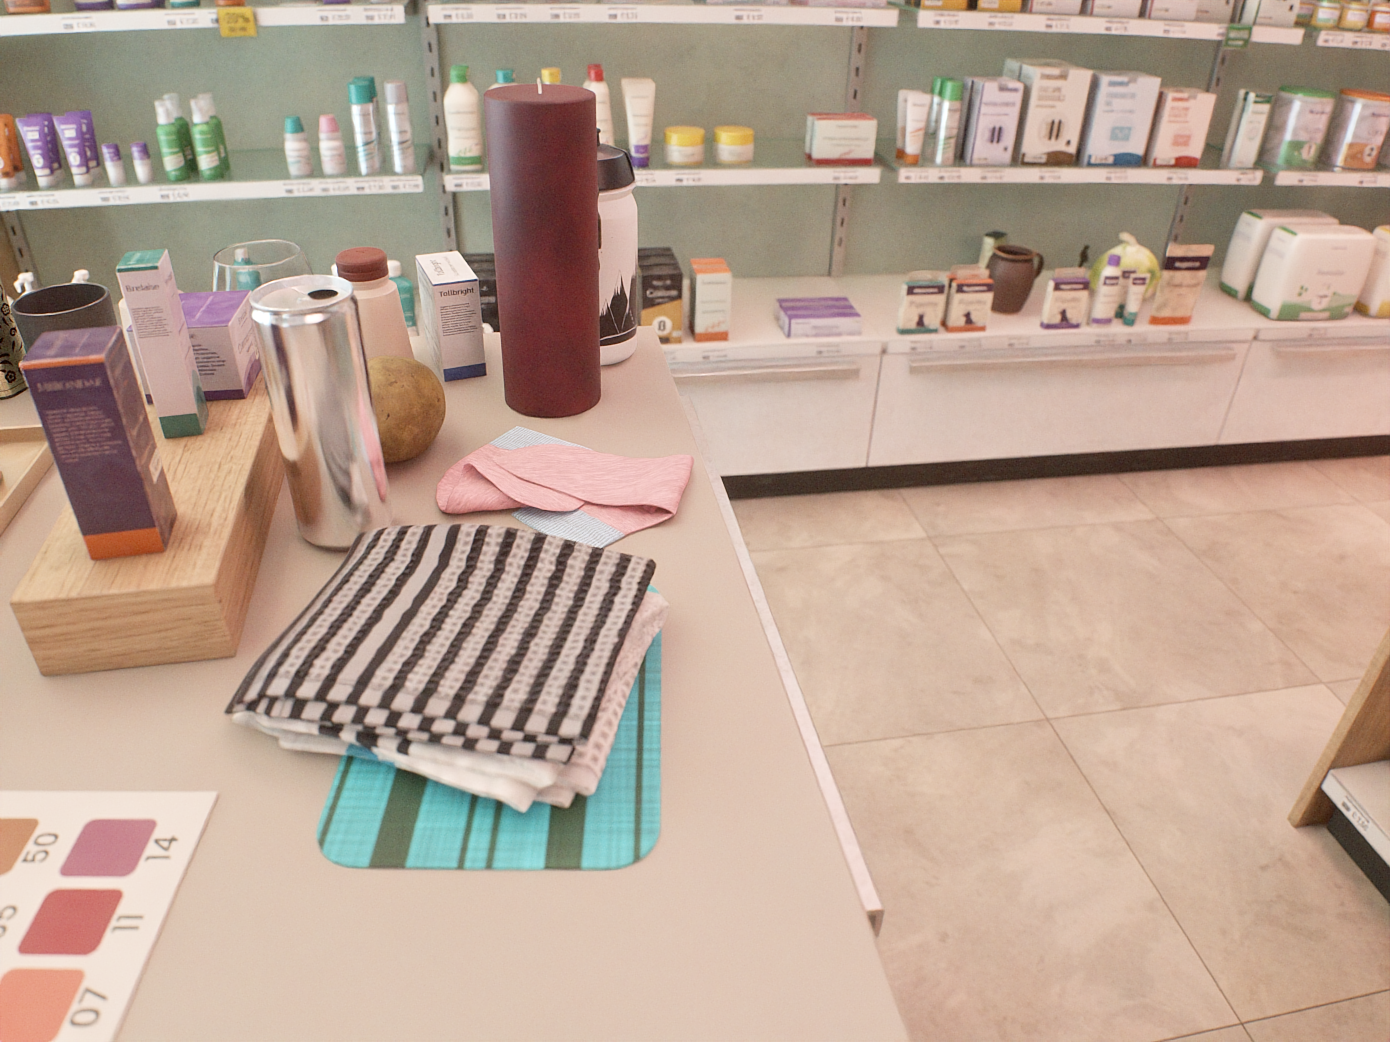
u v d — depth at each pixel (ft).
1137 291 7.336
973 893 4.787
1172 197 8.355
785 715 1.614
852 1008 1.188
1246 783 5.420
